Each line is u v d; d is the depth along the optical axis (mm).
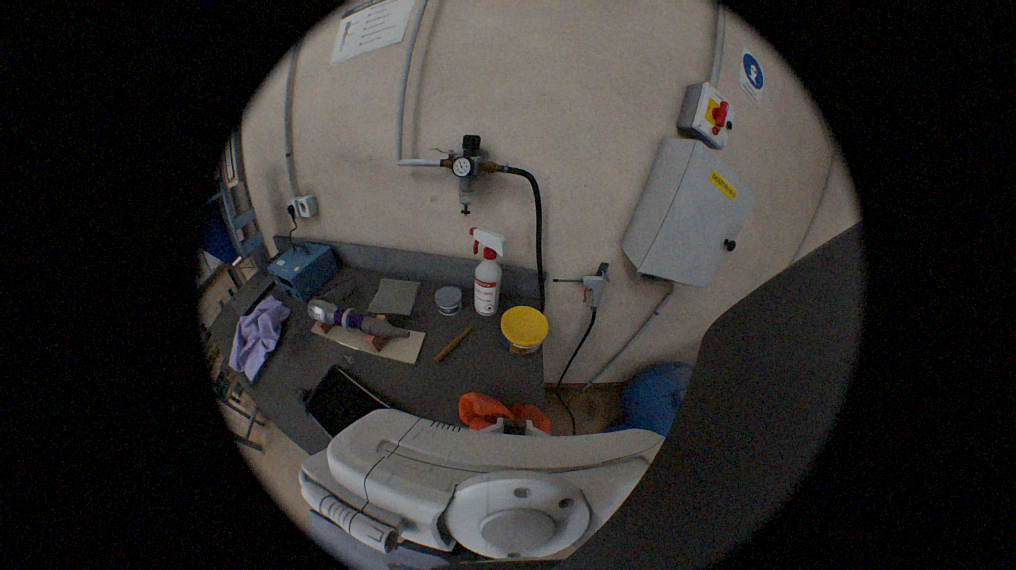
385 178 386
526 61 239
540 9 139
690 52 146
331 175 337
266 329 188
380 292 485
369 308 434
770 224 420
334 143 278
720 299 712
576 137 357
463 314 519
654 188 382
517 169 366
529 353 444
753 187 350
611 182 423
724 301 724
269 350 175
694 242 368
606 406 1157
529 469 67
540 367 443
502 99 299
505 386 387
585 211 476
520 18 158
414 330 436
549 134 355
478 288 471
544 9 138
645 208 420
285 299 318
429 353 401
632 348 925
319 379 237
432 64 217
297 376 206
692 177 273
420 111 292
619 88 268
